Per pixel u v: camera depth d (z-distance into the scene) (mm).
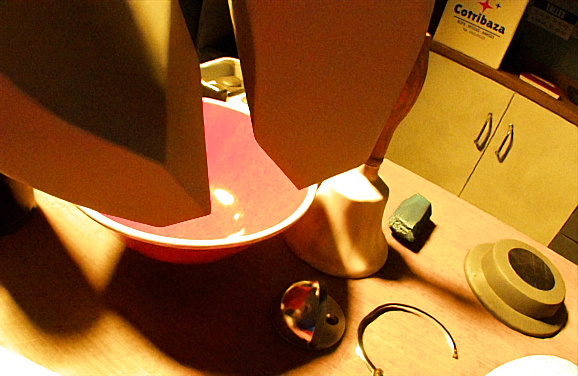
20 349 169
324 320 216
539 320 273
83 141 52
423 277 293
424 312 260
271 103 56
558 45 1405
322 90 56
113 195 68
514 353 251
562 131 1173
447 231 350
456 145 1390
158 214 79
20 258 211
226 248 182
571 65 1410
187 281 237
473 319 269
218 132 285
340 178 265
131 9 77
